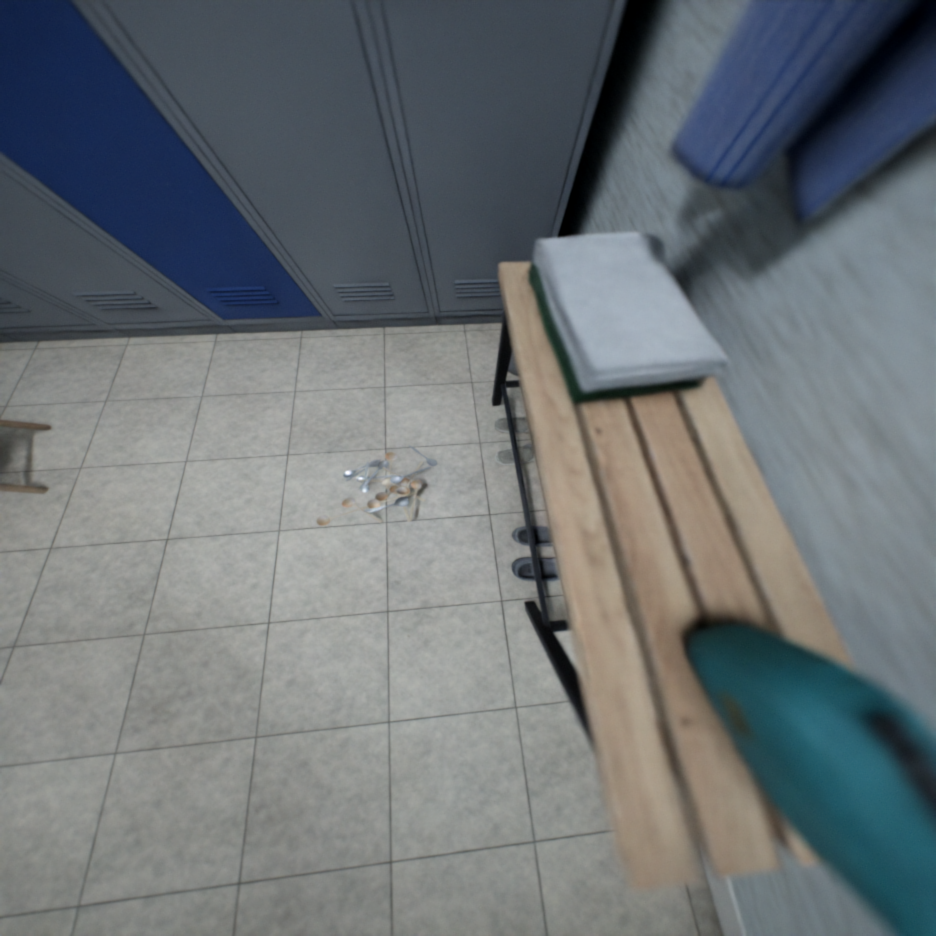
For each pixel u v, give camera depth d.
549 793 0.545
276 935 0.474
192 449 0.763
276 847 0.509
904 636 0.234
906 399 0.218
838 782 0.143
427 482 0.750
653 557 0.278
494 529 0.713
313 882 0.496
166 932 0.472
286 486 0.736
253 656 0.607
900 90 0.183
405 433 0.797
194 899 0.485
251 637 0.619
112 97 0.395
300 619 0.633
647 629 0.257
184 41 0.354
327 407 0.819
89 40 0.348
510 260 0.703
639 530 0.287
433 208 0.570
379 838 0.517
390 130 0.450
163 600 0.638
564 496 0.296
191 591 0.646
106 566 0.659
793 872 0.355
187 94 0.397
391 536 0.700
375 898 0.492
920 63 0.174
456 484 0.751
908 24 0.179
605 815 0.537
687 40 0.361
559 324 0.323
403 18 0.349
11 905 0.477
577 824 0.531
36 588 0.639
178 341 0.883
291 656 0.609
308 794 0.535
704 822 0.213
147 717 0.567
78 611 0.626
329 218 0.573
